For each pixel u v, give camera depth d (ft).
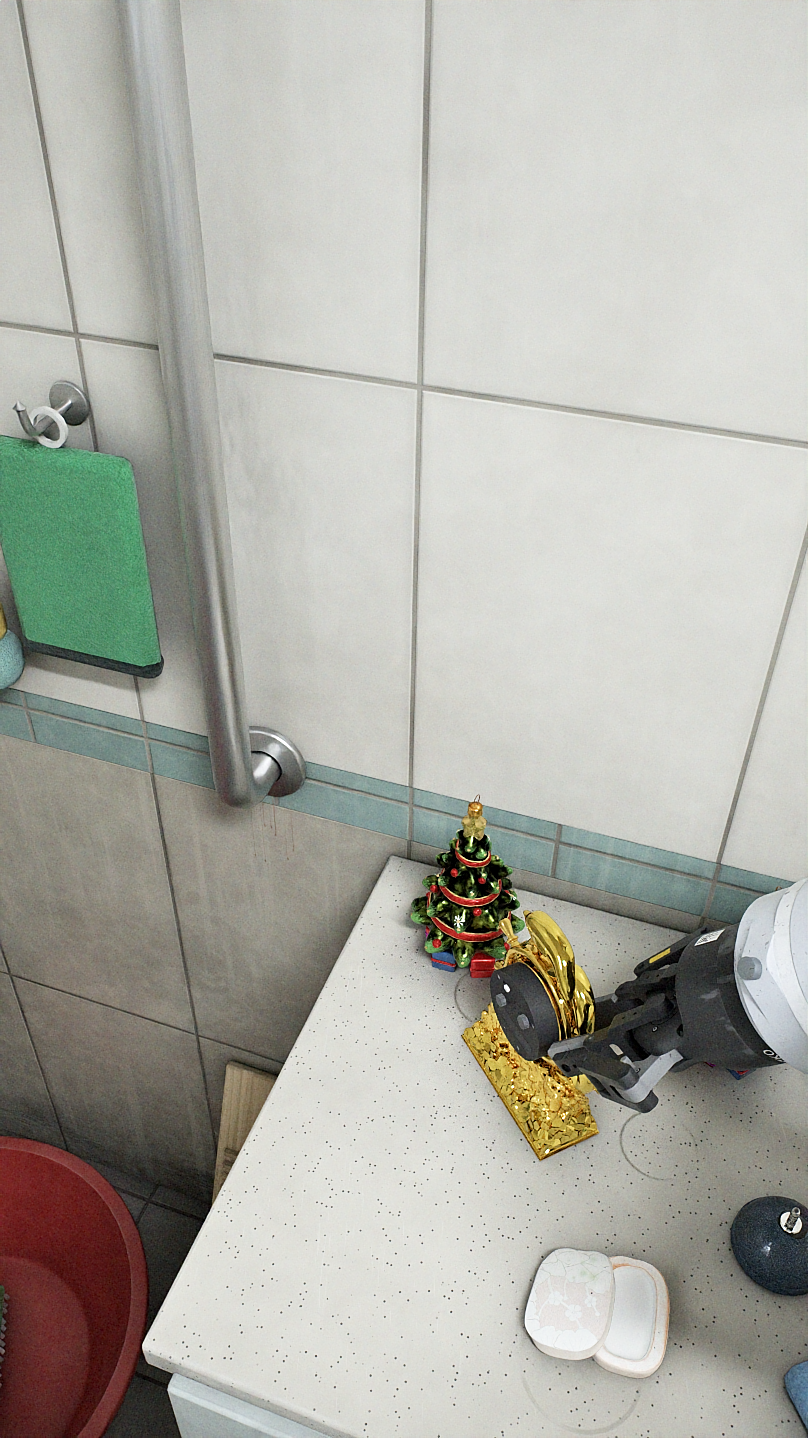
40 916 4.051
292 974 3.730
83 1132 5.021
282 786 3.151
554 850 2.971
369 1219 2.352
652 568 2.380
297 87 2.042
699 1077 2.628
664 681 2.540
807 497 2.175
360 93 2.012
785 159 1.849
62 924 4.033
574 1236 2.329
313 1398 2.084
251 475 2.587
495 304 2.157
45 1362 4.486
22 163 2.316
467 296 2.166
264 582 2.764
